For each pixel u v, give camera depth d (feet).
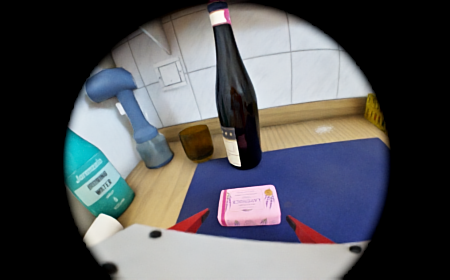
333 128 1.271
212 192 0.937
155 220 0.857
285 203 0.760
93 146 0.788
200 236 0.218
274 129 1.481
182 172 1.207
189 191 0.990
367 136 1.067
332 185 0.777
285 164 1.006
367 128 1.158
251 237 0.655
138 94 1.457
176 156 1.453
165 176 1.212
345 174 0.814
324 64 1.174
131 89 1.025
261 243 0.205
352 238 0.532
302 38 1.065
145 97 1.477
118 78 0.898
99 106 1.098
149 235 0.199
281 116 1.487
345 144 1.035
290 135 1.322
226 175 1.043
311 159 0.988
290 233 0.628
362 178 0.757
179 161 1.362
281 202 0.771
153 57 1.231
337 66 1.163
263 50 1.164
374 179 0.724
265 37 1.097
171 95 1.457
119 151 1.295
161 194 1.039
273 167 1.007
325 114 1.430
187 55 1.221
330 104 1.360
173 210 0.895
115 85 0.908
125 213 0.951
